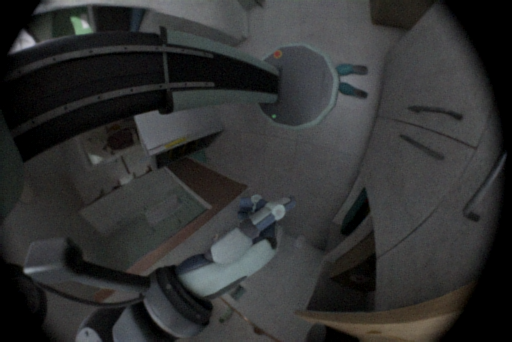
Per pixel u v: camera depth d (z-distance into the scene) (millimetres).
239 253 76
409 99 155
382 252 163
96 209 1187
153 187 2083
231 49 268
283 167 1083
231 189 1500
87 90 85
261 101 508
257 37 639
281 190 1217
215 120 1253
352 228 663
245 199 133
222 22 468
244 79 360
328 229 1012
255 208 135
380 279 121
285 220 1378
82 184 1175
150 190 2040
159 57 156
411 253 83
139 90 154
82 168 1191
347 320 107
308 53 391
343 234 650
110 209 1402
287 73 505
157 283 50
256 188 1457
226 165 1641
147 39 119
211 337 536
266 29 568
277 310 697
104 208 1311
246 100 423
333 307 323
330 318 156
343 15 268
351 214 601
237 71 322
